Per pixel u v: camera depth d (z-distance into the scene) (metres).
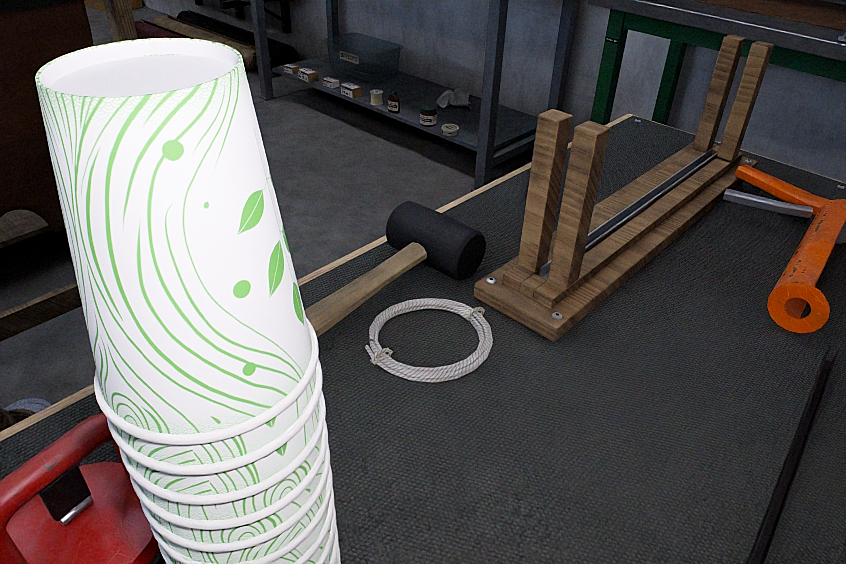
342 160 2.850
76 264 0.178
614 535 0.424
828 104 2.103
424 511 0.435
